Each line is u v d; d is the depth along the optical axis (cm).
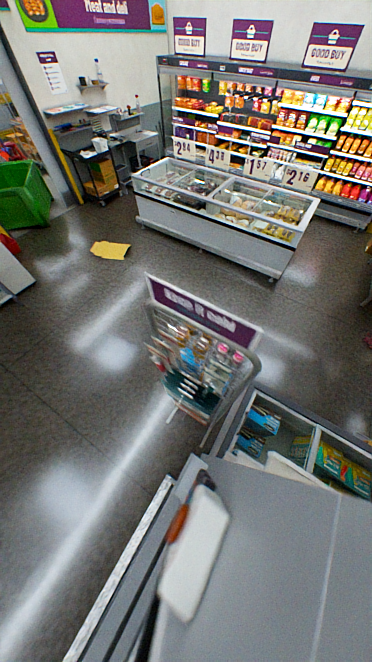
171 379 96.9
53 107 319.3
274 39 352.7
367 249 360.2
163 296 54.9
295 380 229.4
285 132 424.2
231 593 18.2
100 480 174.6
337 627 8.7
